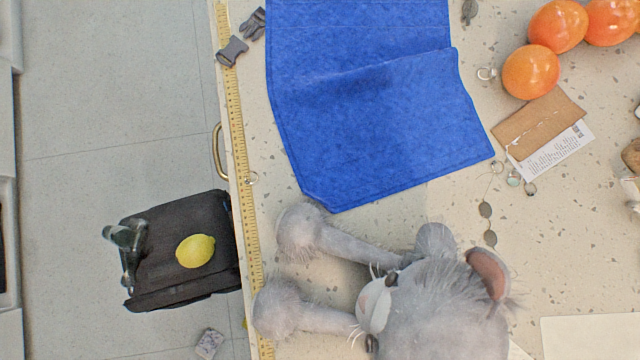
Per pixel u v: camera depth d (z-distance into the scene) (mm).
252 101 567
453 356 266
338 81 542
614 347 512
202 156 1476
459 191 545
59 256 1425
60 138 1491
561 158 549
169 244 948
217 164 649
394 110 559
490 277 269
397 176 545
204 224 959
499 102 563
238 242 537
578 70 569
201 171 1467
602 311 519
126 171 1470
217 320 1387
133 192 1458
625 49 573
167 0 1572
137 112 1504
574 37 513
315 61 571
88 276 1414
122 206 1450
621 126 556
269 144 557
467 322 271
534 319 518
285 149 552
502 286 257
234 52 567
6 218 1339
